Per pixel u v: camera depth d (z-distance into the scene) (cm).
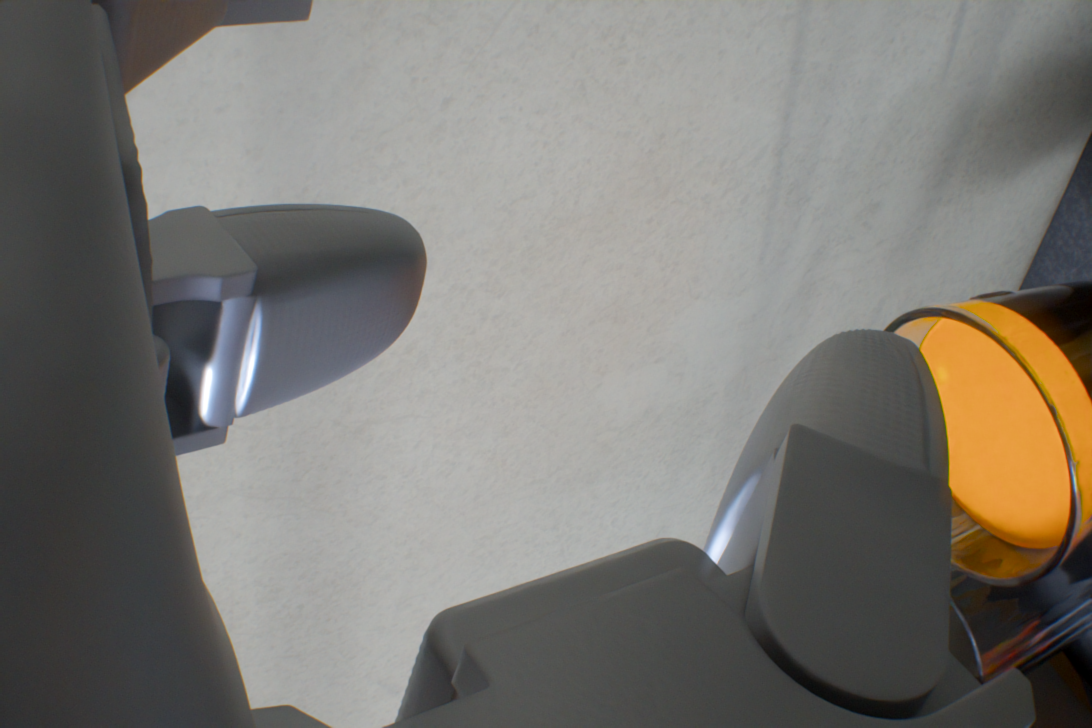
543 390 42.6
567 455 46.1
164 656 5.1
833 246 46.0
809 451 10.5
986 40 42.2
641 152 36.9
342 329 16.7
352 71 29.5
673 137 37.2
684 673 8.3
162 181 28.7
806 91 39.0
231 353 15.8
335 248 16.5
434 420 40.5
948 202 48.3
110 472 5.2
